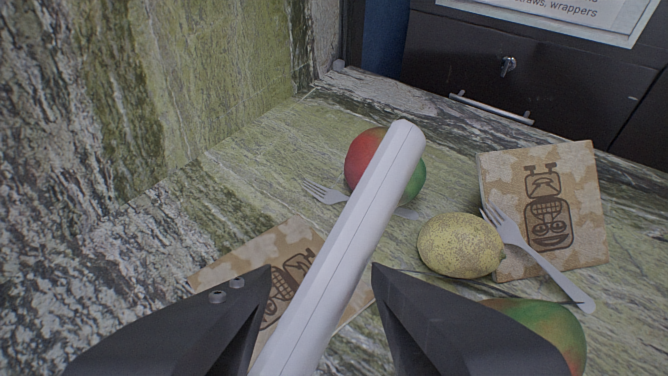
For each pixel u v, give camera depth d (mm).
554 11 720
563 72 754
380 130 464
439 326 80
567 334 282
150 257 424
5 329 360
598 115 762
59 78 361
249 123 624
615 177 547
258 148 576
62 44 351
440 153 578
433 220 400
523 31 753
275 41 595
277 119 635
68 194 416
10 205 371
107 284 398
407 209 485
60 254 424
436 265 383
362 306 374
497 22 772
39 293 388
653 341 367
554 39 730
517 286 409
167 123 487
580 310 390
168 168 519
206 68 503
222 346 88
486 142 602
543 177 420
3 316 369
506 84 836
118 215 469
